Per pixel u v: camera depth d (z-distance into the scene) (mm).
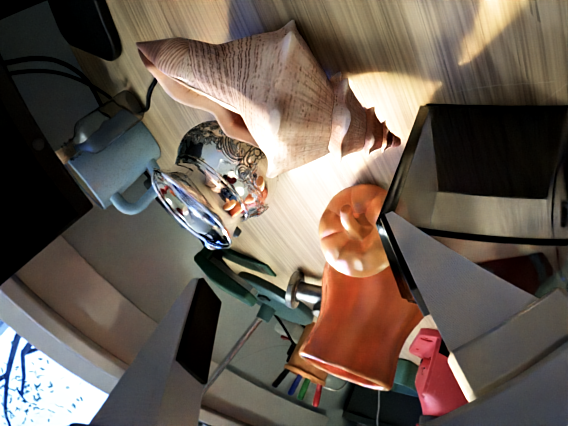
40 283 201
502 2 140
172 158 322
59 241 248
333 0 166
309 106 134
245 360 415
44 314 172
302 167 232
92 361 187
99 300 258
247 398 362
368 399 563
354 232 179
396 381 374
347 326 152
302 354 139
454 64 159
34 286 192
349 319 156
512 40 145
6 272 137
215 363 354
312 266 316
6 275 136
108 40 251
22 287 170
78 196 232
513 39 144
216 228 201
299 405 448
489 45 149
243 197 192
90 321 231
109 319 255
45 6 322
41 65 305
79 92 347
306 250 299
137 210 257
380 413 519
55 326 175
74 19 270
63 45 339
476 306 53
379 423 486
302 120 129
